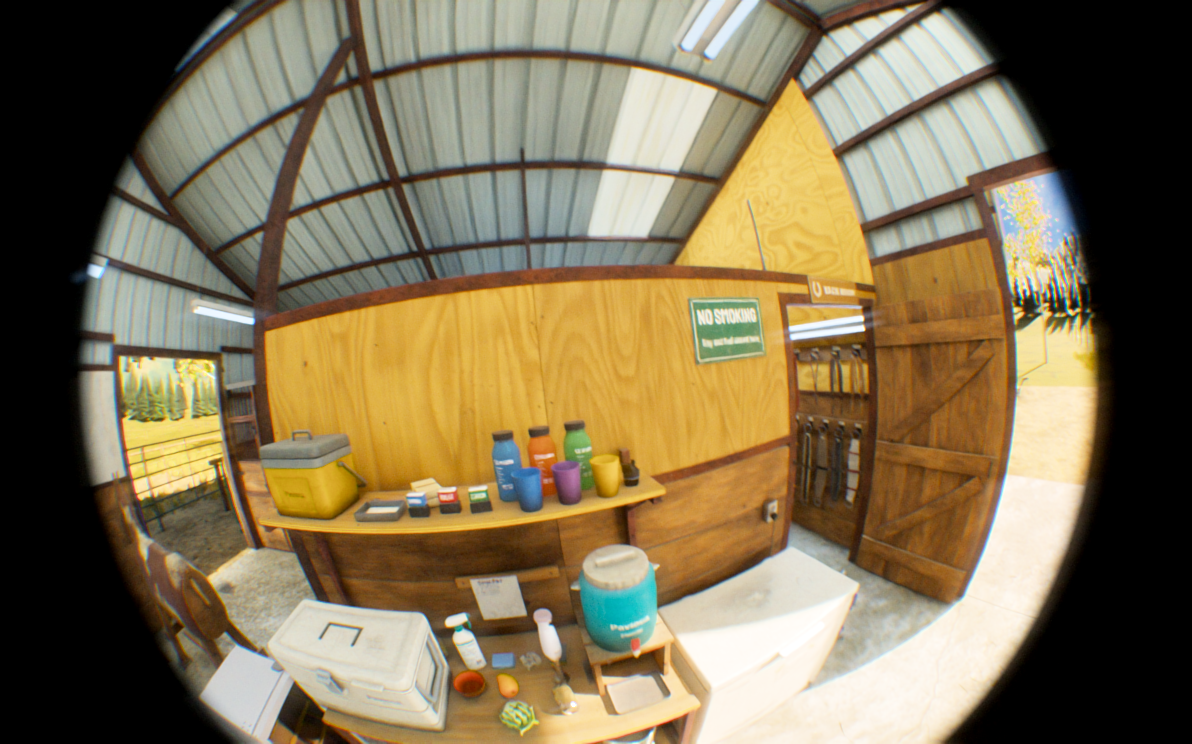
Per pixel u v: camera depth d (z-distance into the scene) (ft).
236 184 4.180
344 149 5.852
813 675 2.525
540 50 4.966
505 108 6.584
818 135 5.322
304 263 9.235
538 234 12.362
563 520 3.540
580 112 7.199
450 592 3.184
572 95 6.579
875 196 4.531
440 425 3.233
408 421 3.146
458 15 3.414
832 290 4.662
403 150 6.895
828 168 5.497
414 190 8.549
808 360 7.802
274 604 4.122
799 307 7.942
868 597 3.891
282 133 3.956
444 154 7.529
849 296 4.825
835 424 6.889
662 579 3.852
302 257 8.900
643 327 3.772
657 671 2.416
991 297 1.912
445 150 7.397
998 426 1.865
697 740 1.998
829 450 7.156
